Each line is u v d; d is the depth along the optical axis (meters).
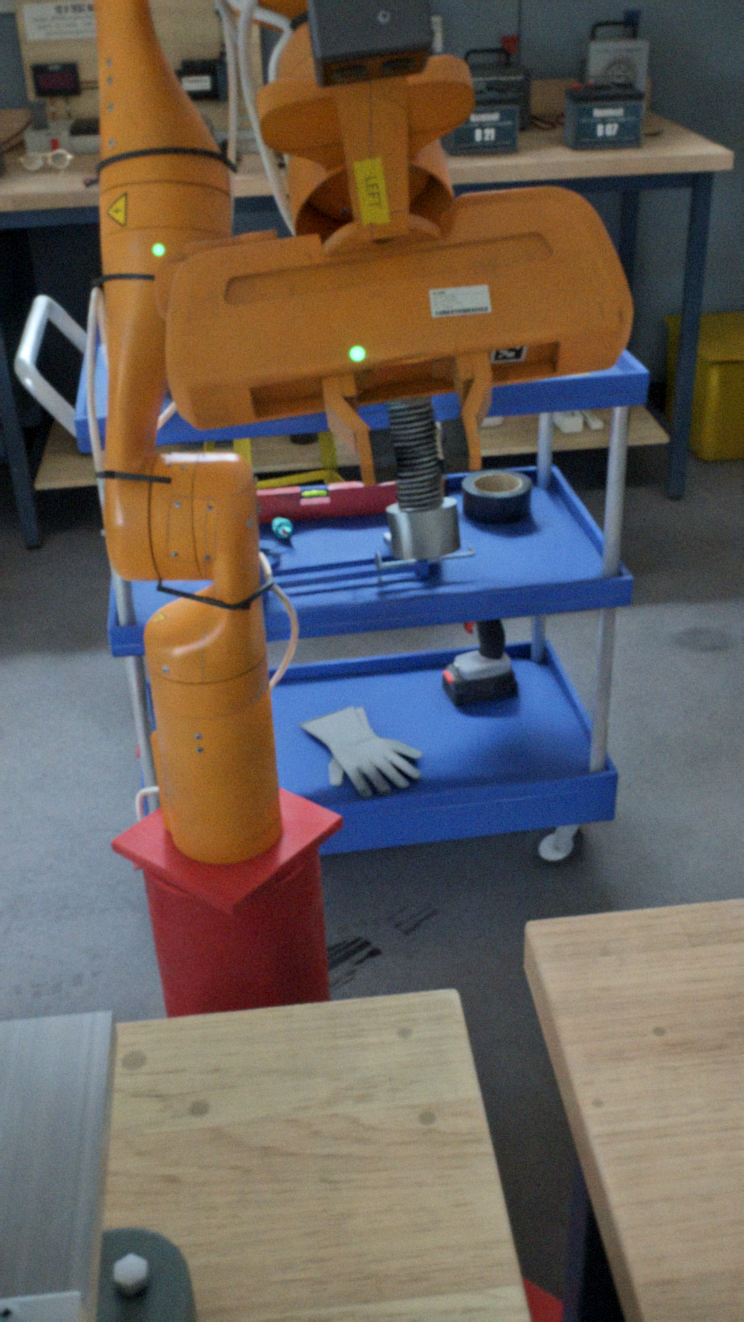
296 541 2.079
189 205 0.872
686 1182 0.633
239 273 0.560
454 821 2.059
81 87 3.367
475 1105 0.678
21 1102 0.440
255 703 0.982
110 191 0.880
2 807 2.408
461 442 0.531
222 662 0.944
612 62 3.306
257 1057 0.712
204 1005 1.087
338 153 0.552
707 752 2.480
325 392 0.542
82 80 3.358
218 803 1.007
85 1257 0.389
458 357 0.546
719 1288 0.584
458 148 3.047
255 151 3.186
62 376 3.798
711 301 3.891
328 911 2.133
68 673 2.817
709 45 3.516
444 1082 0.692
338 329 0.545
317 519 2.148
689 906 0.804
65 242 3.604
